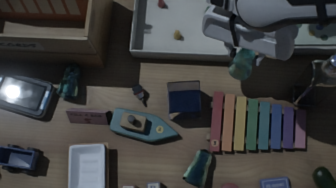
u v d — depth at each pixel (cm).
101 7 101.3
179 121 103.9
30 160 101.8
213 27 89.0
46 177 102.4
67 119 106.0
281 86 104.6
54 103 107.4
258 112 101.9
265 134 99.6
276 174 99.0
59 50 98.1
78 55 100.5
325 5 57.2
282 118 102.4
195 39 109.2
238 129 100.3
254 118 100.8
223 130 100.5
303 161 99.4
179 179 100.1
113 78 108.1
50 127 105.7
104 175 96.7
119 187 100.6
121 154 102.7
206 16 87.0
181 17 111.2
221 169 100.1
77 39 90.8
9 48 99.2
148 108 105.4
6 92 105.6
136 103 105.9
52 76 109.4
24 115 107.0
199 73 106.9
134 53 106.0
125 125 98.8
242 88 105.1
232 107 101.9
